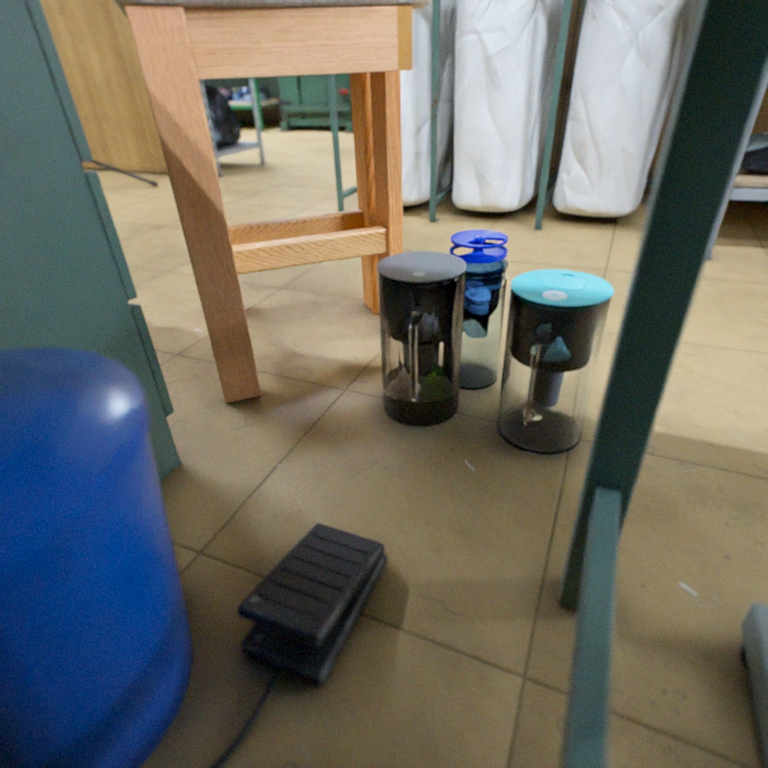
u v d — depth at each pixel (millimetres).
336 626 528
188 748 462
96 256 596
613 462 447
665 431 813
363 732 466
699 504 682
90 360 434
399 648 529
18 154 504
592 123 1585
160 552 418
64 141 541
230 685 505
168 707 467
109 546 342
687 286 354
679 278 354
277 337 1144
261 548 645
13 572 284
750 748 449
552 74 1772
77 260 576
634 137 1580
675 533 643
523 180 1786
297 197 2341
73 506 300
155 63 652
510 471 747
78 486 307
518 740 457
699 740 454
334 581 531
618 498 450
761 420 829
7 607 290
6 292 515
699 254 342
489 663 514
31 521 284
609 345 1057
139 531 376
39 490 299
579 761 287
